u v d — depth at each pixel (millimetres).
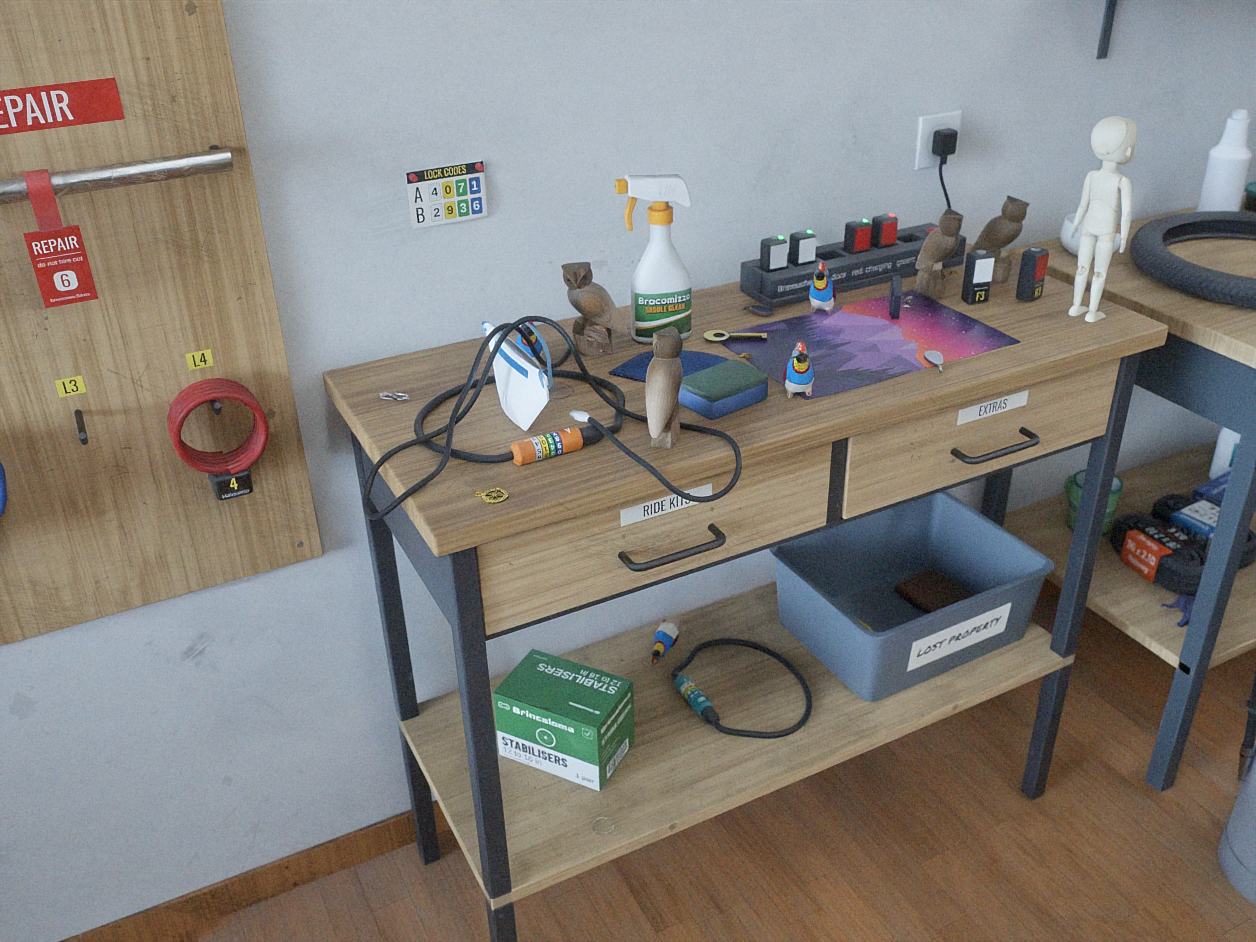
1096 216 1524
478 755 1349
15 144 1229
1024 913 1813
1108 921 1795
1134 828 1956
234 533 1549
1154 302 1772
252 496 1538
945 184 1885
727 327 1598
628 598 1961
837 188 1786
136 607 1530
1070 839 1939
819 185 1767
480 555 1231
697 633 1932
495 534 1195
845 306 1653
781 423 1349
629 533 1315
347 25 1348
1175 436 2510
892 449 1458
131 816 1689
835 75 1693
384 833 1924
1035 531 2247
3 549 1413
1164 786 2019
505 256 1574
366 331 1527
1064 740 2143
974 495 2275
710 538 1378
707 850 1938
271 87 1339
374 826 1909
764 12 1594
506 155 1510
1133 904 1822
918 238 1778
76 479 1418
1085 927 1787
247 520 1550
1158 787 2021
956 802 2017
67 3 1195
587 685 1643
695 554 1324
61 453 1395
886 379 1442
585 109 1534
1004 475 2199
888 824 1978
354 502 1633
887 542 2010
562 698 1620
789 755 1681
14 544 1417
